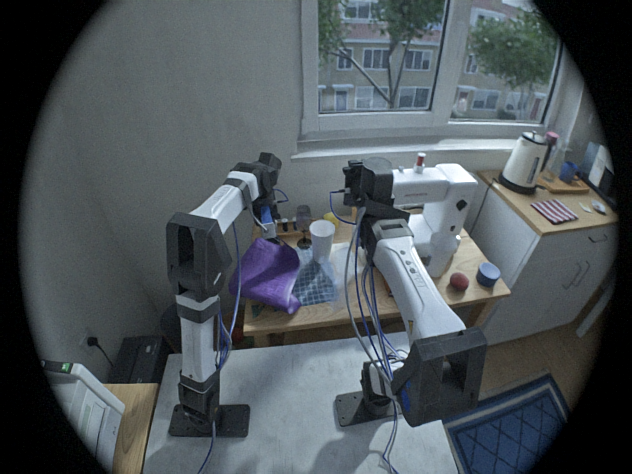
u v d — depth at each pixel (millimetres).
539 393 1263
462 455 1097
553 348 1453
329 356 736
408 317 356
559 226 943
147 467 519
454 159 1243
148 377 994
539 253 995
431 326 314
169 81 895
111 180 1072
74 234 952
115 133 964
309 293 882
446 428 1192
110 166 1036
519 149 1063
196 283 457
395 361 506
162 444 561
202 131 1019
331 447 572
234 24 825
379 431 595
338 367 713
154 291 1492
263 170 619
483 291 878
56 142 851
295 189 1228
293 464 546
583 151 1301
